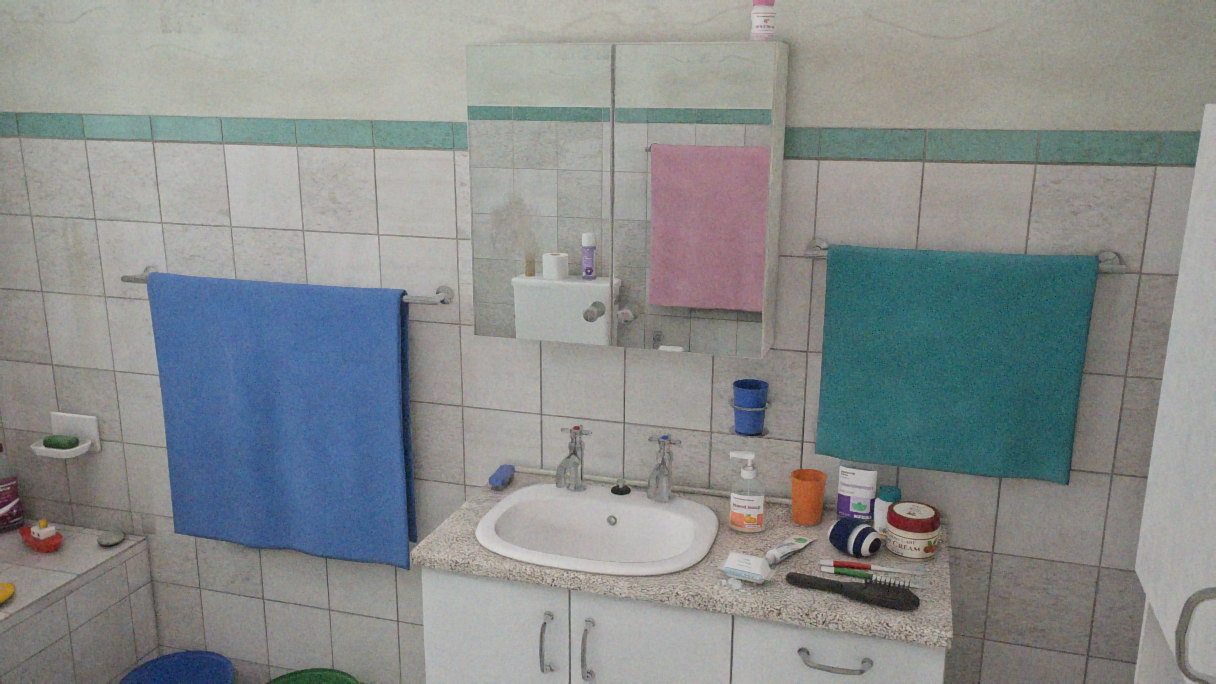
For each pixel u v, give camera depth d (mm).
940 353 1938
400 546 2415
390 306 2265
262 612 2715
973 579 2123
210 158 2424
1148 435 1955
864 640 1752
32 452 2818
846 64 1960
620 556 2169
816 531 2054
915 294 1926
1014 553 2084
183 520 2594
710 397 2197
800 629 1782
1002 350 1901
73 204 2574
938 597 1792
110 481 2761
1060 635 2097
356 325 2306
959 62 1902
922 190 1968
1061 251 1921
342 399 2362
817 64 1976
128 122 2467
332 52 2273
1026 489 2046
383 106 2268
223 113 2393
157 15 2381
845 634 1759
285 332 2368
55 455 2659
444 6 2170
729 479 2230
